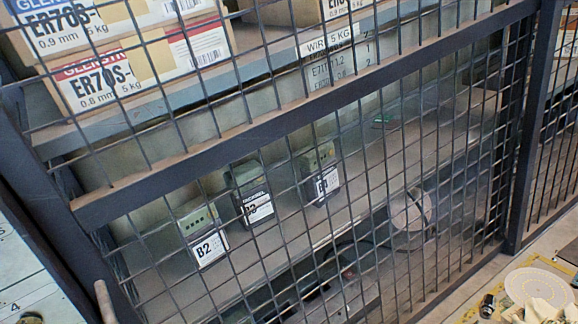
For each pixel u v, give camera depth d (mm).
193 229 610
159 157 756
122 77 424
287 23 587
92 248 387
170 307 607
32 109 484
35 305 709
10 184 328
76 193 663
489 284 909
